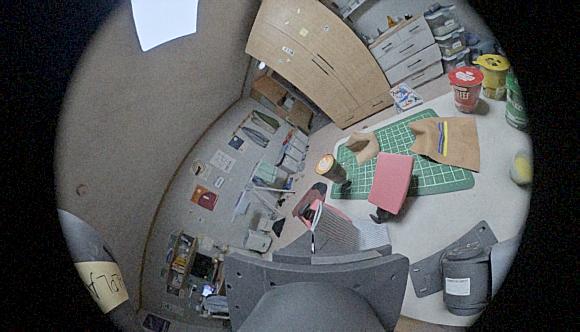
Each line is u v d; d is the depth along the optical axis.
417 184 0.159
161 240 0.814
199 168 1.572
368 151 0.324
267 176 1.791
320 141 2.225
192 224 1.268
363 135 0.319
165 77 0.384
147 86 0.272
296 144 2.550
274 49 0.856
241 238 1.700
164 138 0.765
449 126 0.100
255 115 2.489
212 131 1.826
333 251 0.056
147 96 0.320
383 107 1.029
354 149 0.376
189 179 1.424
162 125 0.652
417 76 0.535
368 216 0.239
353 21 0.530
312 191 1.545
